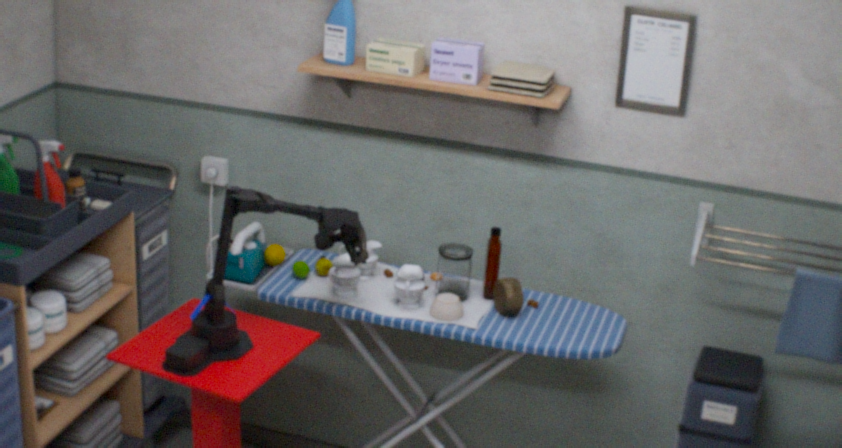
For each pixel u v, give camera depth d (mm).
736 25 3407
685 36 3459
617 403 3930
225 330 3266
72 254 3815
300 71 3675
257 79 3943
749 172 3539
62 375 3716
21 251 3427
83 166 4277
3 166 3566
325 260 3740
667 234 3685
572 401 3978
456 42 3588
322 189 4003
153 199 3983
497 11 3619
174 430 4493
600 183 3699
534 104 3481
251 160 4051
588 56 3578
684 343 3786
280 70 3907
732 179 3563
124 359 3223
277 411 4366
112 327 3980
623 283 3784
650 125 3589
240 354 3277
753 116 3480
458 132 3788
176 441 4424
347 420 4282
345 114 3887
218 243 3239
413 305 3585
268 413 4382
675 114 3553
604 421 3967
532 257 3851
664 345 3810
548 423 4034
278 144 3999
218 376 3176
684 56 3473
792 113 3439
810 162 3469
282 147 3998
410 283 3543
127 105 4133
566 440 4035
